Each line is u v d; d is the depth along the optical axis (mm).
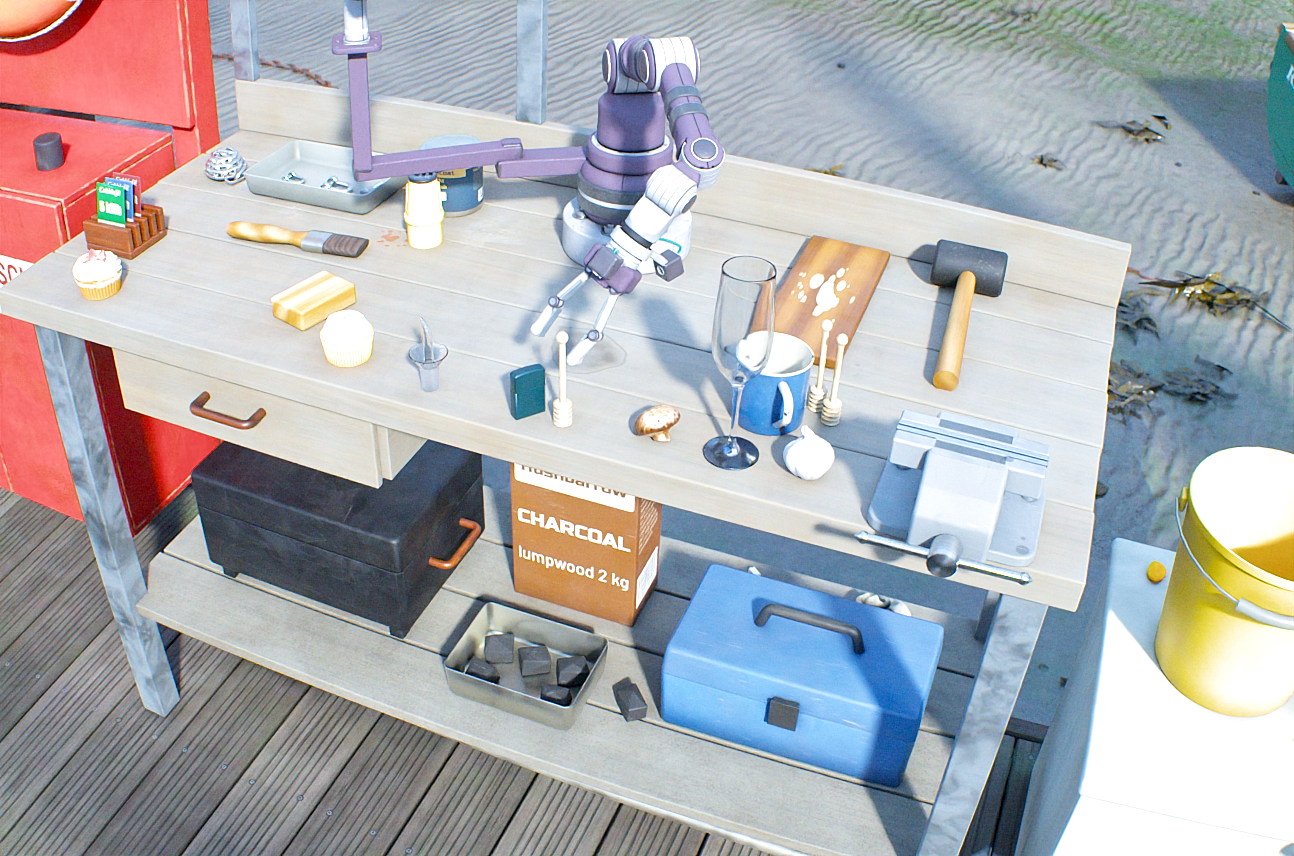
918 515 1113
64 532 2363
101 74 1928
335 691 1770
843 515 1221
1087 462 1315
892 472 1258
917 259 1670
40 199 1754
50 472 2113
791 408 1260
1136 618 1577
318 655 1810
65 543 2337
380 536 1725
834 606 1750
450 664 1758
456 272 1576
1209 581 1358
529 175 1581
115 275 1483
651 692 1798
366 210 1694
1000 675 1296
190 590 1899
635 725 1744
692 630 1697
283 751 1969
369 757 1977
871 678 1637
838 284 1570
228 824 1833
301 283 1481
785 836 1595
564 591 1913
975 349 1494
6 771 1849
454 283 1553
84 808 1815
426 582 1842
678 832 1898
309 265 1578
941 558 1090
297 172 1806
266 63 7334
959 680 1843
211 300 1494
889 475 1254
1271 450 1476
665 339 1470
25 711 1969
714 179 1271
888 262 1664
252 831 1828
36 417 2040
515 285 1556
